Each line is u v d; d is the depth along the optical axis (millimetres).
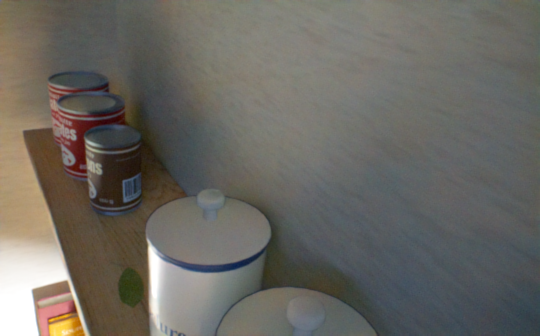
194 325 368
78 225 631
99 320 483
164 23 718
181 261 342
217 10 559
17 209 1003
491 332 298
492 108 274
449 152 305
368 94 361
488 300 296
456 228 309
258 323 285
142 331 476
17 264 1055
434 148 315
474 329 308
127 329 476
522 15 252
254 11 487
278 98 472
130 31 879
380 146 358
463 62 286
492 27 267
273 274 536
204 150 656
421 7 307
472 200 295
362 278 400
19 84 904
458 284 314
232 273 353
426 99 314
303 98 435
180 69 689
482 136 283
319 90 413
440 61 300
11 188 978
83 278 538
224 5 542
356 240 399
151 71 806
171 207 401
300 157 454
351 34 367
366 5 349
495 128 275
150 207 690
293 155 464
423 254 337
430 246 330
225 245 357
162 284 365
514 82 261
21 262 1058
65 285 1143
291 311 265
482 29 273
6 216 997
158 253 351
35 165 772
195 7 612
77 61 942
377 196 369
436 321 336
